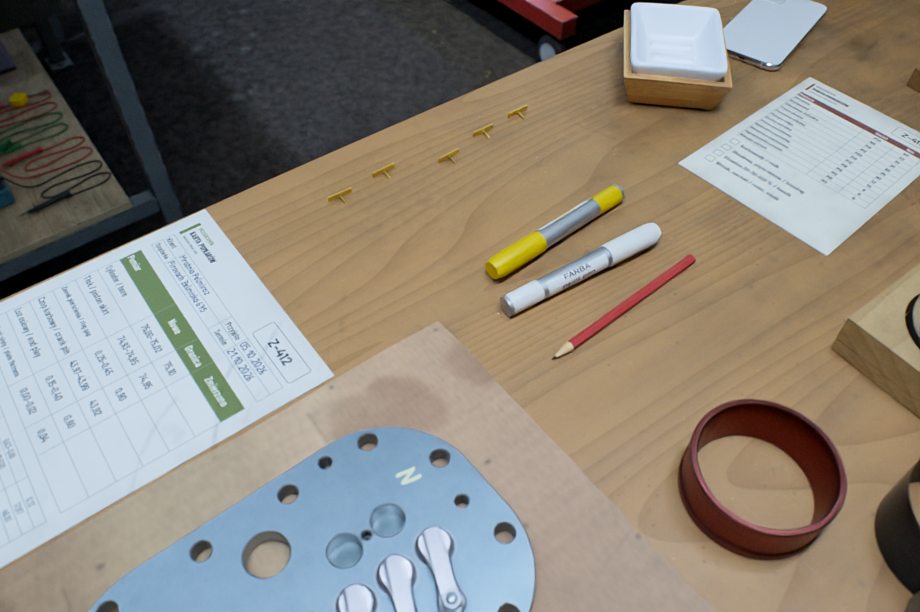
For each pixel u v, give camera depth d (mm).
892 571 416
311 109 2229
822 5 815
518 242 563
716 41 692
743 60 752
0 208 1664
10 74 2021
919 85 717
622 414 487
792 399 493
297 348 523
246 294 556
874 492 449
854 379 503
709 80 669
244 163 2068
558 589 410
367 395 494
